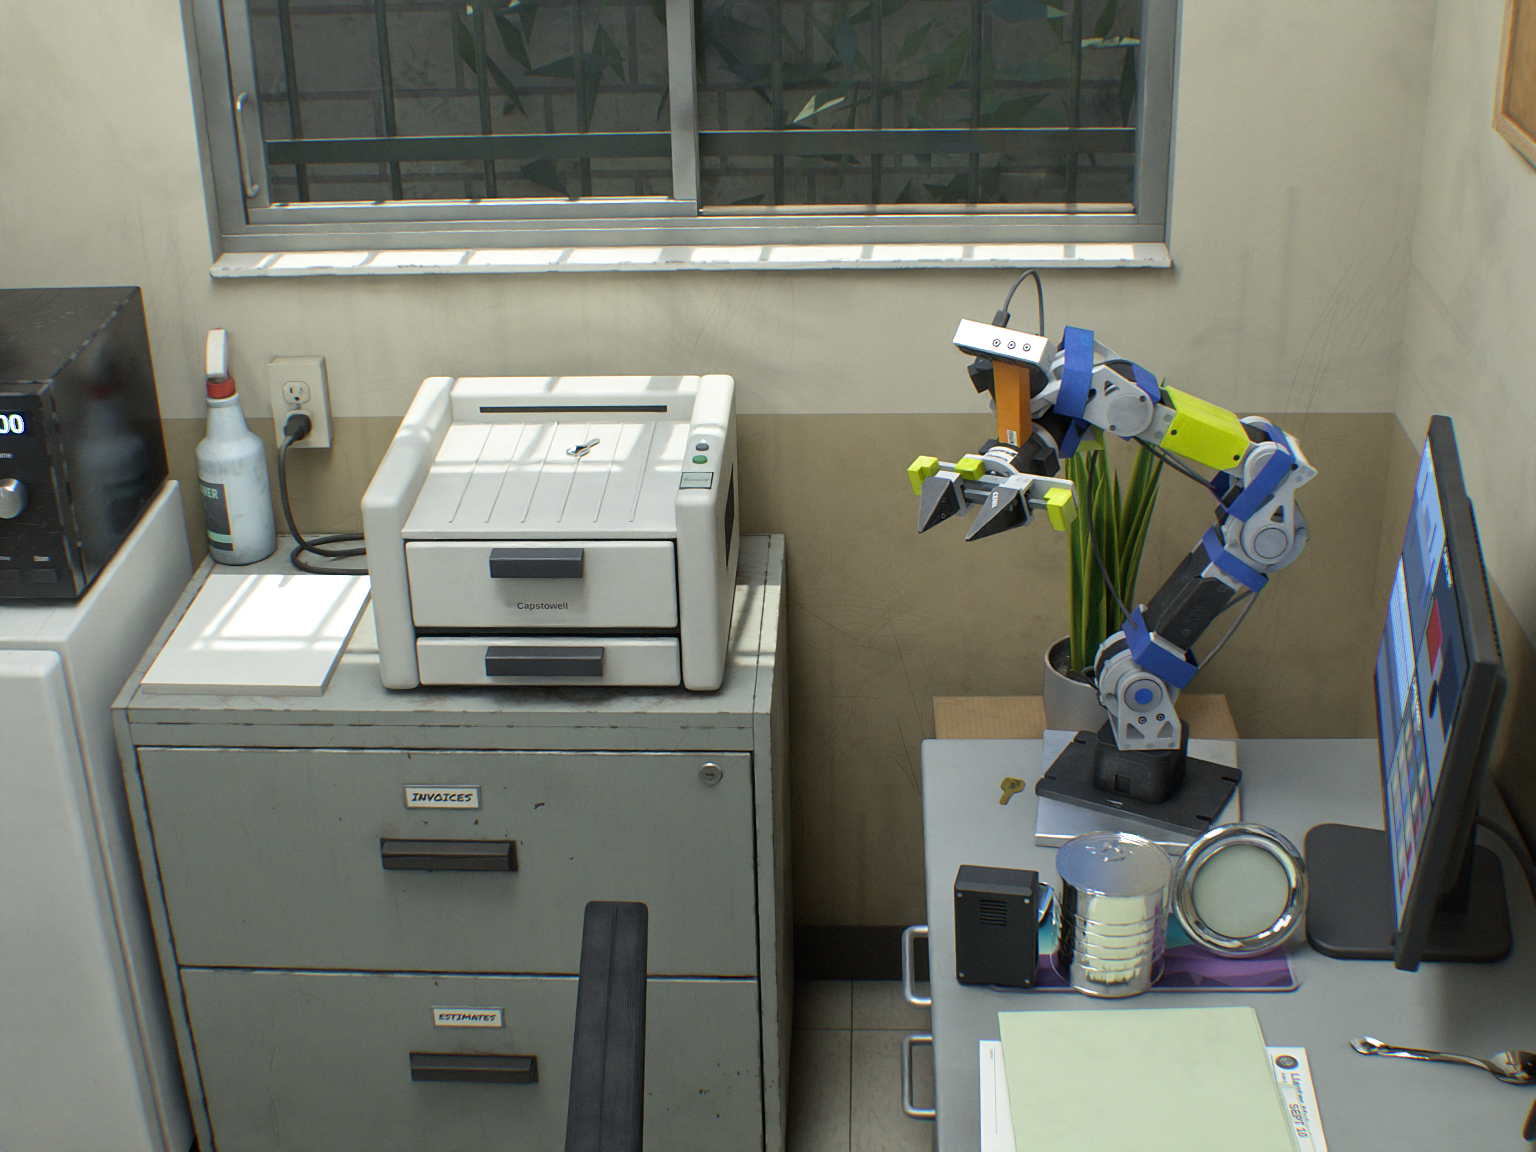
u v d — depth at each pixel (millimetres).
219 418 2598
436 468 2410
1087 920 1796
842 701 2834
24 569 2315
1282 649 2765
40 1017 2439
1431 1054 1731
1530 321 2054
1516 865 1985
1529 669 2062
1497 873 1952
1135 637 2028
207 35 2514
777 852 2472
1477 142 2227
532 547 2254
